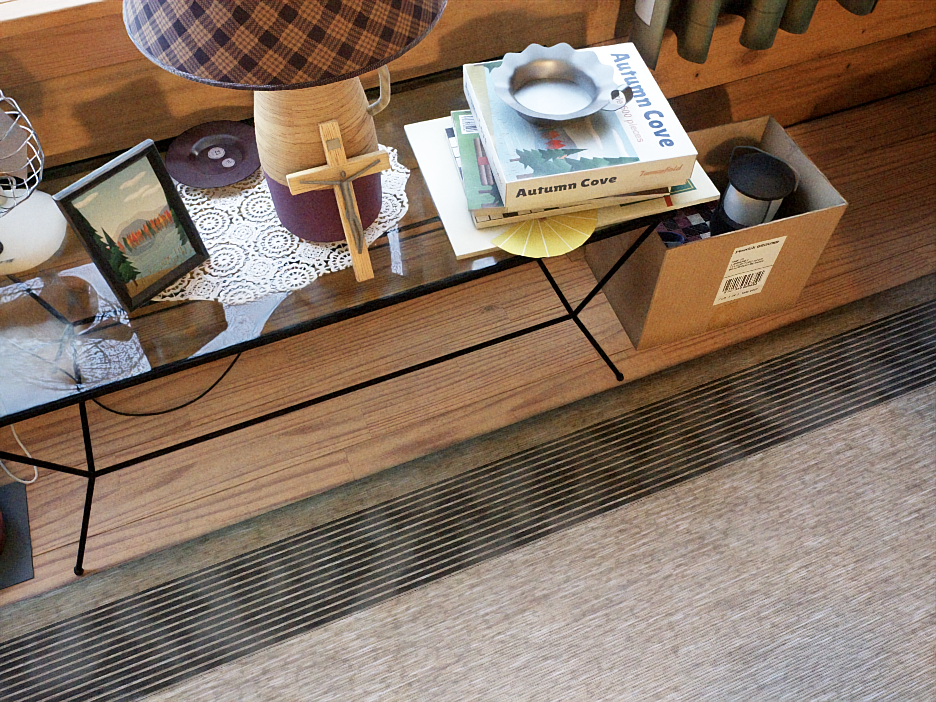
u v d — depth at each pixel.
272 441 1.397
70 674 1.165
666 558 1.266
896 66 1.873
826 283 1.608
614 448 1.382
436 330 1.539
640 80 1.143
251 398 1.449
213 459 1.377
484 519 1.305
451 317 1.558
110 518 1.313
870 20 1.715
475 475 1.352
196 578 1.248
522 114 1.089
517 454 1.375
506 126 1.083
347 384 1.467
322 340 1.525
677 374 1.472
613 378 1.474
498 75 1.097
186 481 1.352
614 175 1.047
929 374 1.472
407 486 1.340
